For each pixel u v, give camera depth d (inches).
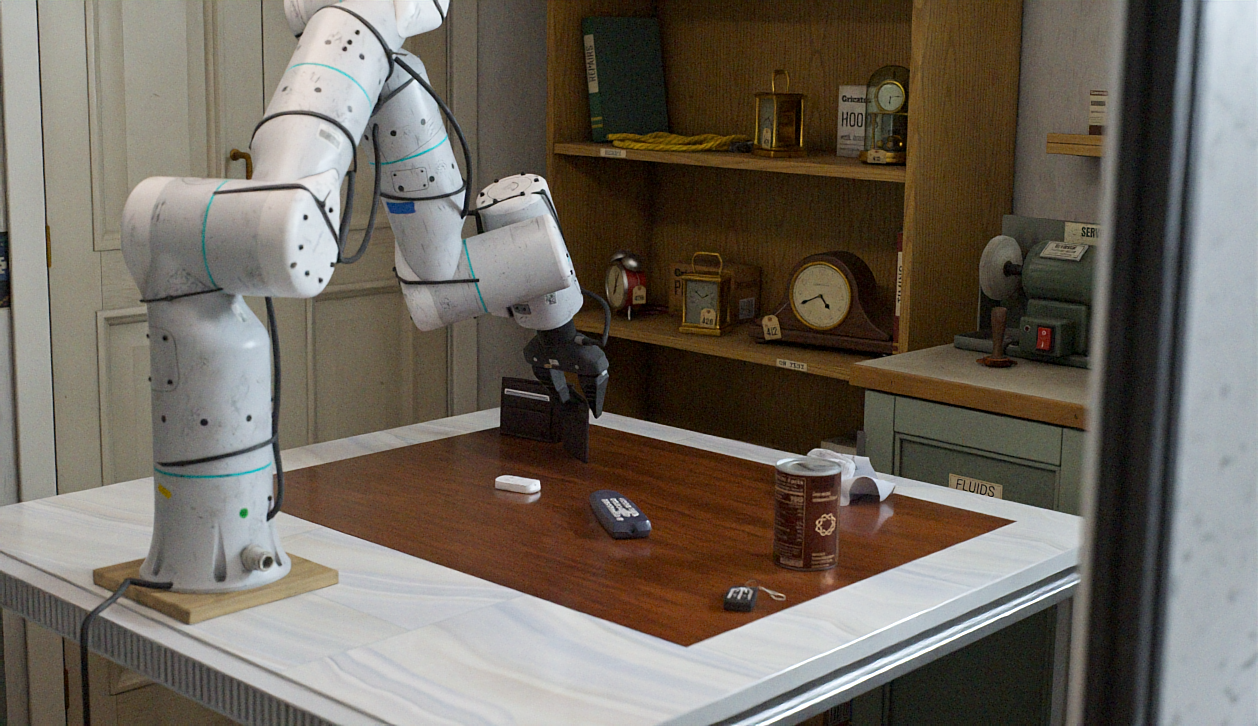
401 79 80.15
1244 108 35.33
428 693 60.66
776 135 120.35
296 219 66.73
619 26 134.97
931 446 97.55
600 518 81.67
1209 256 35.07
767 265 134.08
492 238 84.83
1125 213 31.82
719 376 138.99
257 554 69.44
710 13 135.50
